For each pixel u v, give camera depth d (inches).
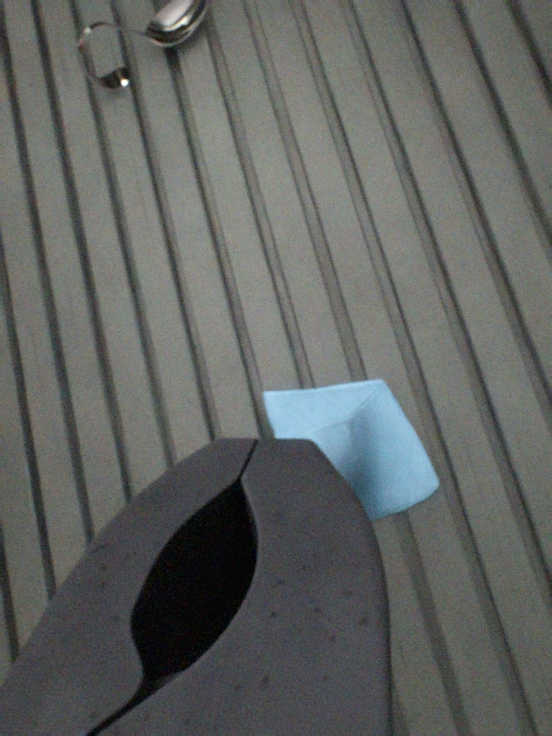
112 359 15.89
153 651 4.02
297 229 15.39
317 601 3.57
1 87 18.45
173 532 4.34
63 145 18.01
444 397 13.81
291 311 15.52
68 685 3.25
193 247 15.96
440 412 13.77
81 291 16.49
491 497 13.20
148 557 4.09
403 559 13.37
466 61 15.20
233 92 16.59
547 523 12.86
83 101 17.65
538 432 13.23
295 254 15.28
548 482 13.00
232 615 5.50
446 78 15.24
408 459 13.31
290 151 16.36
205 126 16.57
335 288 15.37
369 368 14.32
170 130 16.80
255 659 3.26
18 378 16.70
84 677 3.29
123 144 17.06
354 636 3.32
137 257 16.29
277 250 15.41
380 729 2.84
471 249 14.30
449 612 12.97
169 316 15.75
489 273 14.10
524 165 14.46
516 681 12.85
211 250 15.83
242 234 15.71
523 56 14.89
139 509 4.68
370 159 15.30
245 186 15.95
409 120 15.25
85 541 15.20
